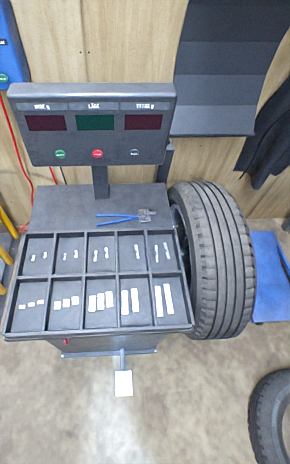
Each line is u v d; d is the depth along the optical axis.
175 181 1.645
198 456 1.225
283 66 1.070
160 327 0.746
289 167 1.591
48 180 1.575
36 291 0.838
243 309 0.793
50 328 0.772
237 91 1.063
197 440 1.259
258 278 1.728
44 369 1.420
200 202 0.880
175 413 1.320
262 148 1.394
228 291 0.775
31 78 1.056
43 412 1.308
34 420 1.288
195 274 0.801
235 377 1.421
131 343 1.234
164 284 0.860
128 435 1.263
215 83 1.040
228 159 1.505
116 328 0.742
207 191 0.934
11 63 0.897
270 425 1.187
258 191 1.780
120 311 0.807
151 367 1.439
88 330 0.737
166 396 1.361
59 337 0.759
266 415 1.210
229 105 1.094
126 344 1.254
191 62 0.981
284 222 2.000
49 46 0.962
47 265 0.894
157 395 1.363
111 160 0.853
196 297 0.800
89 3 0.860
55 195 1.086
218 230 0.819
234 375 1.426
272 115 1.247
